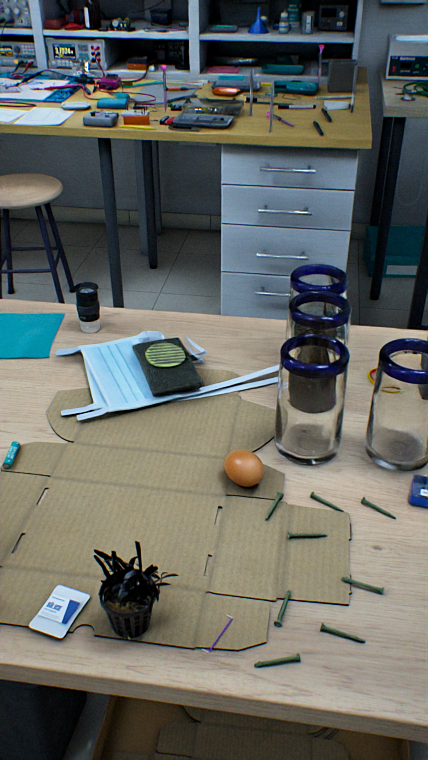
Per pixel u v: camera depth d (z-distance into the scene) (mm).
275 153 2207
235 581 761
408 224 3330
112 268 2535
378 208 3211
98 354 1106
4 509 851
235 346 1160
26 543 807
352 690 662
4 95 2535
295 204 2285
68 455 932
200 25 2693
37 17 2735
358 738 1396
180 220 3484
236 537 813
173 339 1106
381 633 712
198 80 2765
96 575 769
